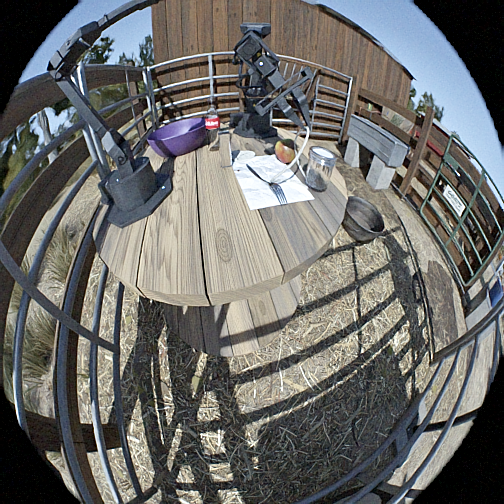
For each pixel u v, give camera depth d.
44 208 0.293
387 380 0.556
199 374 0.667
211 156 0.513
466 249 0.650
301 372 0.665
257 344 0.721
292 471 0.378
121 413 0.397
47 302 0.227
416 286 0.864
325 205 0.362
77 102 0.137
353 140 1.729
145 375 0.631
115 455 0.307
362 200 1.213
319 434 0.478
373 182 1.614
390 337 0.697
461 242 1.183
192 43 1.106
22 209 0.164
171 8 0.636
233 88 1.679
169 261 0.273
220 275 0.258
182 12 0.734
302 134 2.367
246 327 0.769
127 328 0.762
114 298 0.857
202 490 0.309
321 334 0.769
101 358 0.628
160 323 0.801
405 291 0.856
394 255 1.050
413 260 1.013
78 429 0.177
